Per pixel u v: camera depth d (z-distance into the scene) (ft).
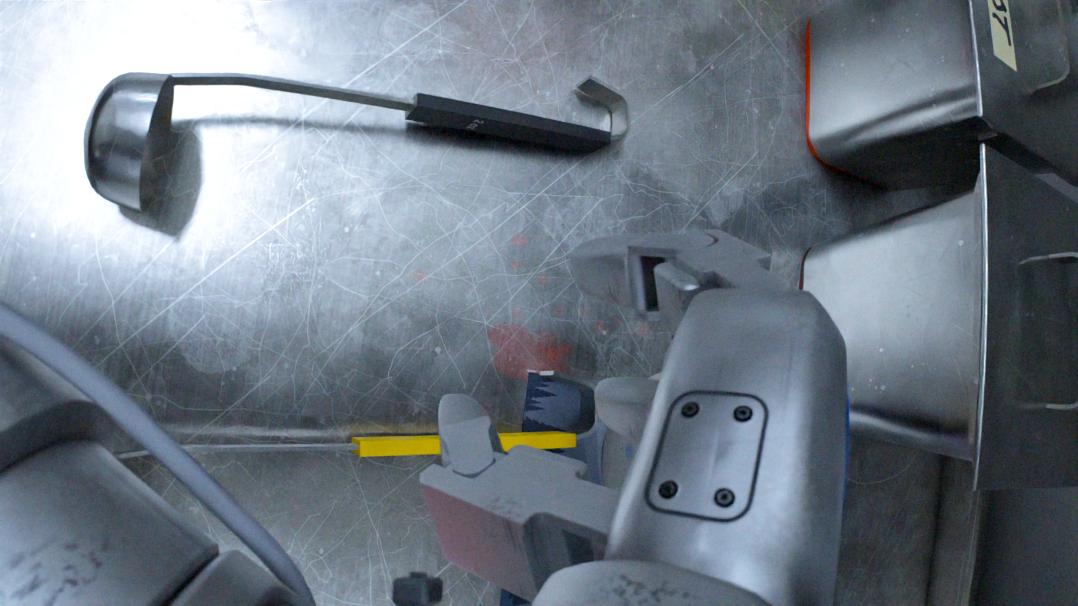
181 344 0.911
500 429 1.102
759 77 1.405
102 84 0.882
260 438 0.947
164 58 0.922
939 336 1.016
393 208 1.056
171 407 0.898
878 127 1.238
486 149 1.129
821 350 0.399
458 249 1.095
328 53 1.028
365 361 1.020
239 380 0.941
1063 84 1.009
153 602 0.236
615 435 1.122
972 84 0.970
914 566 1.521
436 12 1.109
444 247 1.086
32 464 0.242
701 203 1.308
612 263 0.681
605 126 1.230
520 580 0.457
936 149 1.211
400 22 1.081
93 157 0.733
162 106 0.885
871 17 1.262
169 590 0.247
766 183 1.385
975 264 0.928
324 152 1.016
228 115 0.959
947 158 1.243
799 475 0.331
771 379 0.372
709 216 1.313
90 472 0.267
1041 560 1.352
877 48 1.239
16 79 0.827
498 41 1.153
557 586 0.310
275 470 0.952
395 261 1.051
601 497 0.435
